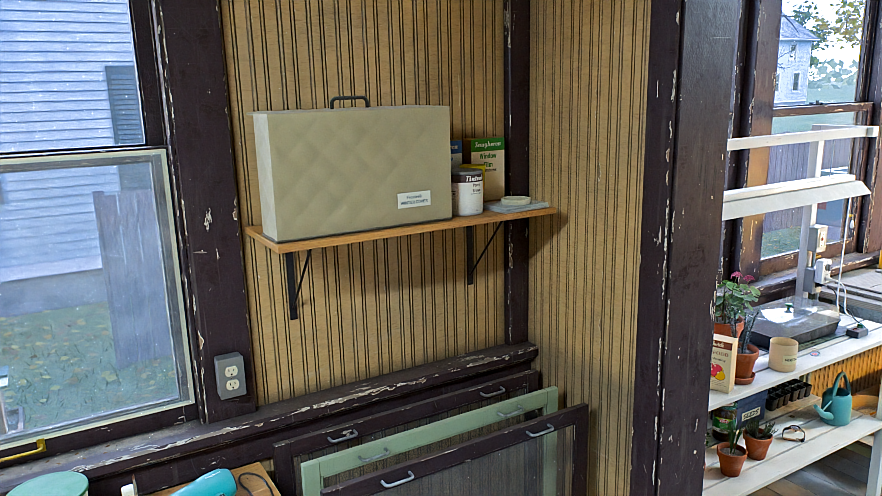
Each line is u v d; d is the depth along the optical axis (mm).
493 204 2119
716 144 1837
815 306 3105
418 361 2259
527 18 2192
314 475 1814
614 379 2086
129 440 1819
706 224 1878
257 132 1660
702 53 1744
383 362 2190
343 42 1925
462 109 2167
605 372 2116
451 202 1886
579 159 2089
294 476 1949
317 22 1877
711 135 1820
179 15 1669
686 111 1753
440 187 1855
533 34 2191
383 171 1759
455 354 2333
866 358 3747
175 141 1720
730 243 3024
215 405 1899
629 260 1962
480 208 1968
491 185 2183
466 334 2341
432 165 1832
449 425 2017
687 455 2030
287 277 1965
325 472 1830
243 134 1831
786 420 2894
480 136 2219
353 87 1965
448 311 2284
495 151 2167
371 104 2004
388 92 2024
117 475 1772
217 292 1843
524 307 2412
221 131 1770
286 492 1943
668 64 1730
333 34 1906
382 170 1757
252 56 1805
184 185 1748
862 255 3498
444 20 2075
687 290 1888
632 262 1953
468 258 2280
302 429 2031
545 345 2363
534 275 2364
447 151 1848
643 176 1853
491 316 2382
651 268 1874
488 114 2219
